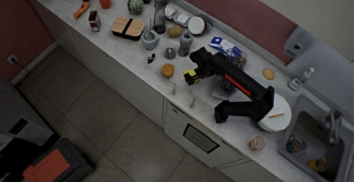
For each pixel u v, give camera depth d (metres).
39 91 1.925
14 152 1.228
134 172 1.699
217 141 1.114
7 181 1.403
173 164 1.759
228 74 0.721
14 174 1.432
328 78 0.999
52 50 2.136
